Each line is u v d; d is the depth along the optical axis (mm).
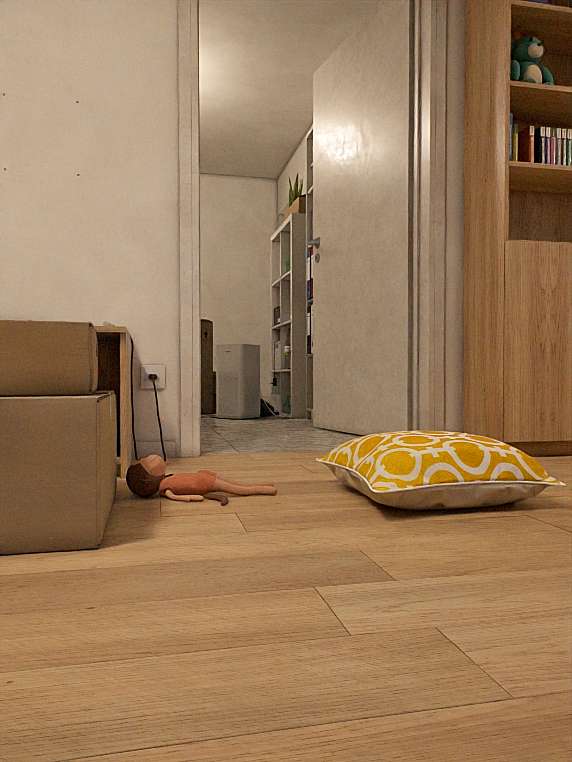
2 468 1006
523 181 2336
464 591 836
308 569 931
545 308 2165
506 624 727
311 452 2331
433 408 2417
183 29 2177
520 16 2225
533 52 2252
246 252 6400
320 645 670
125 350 1755
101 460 1058
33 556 1003
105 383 2107
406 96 2569
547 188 2425
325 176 3262
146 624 727
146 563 963
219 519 1254
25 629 715
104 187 2135
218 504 1396
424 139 2442
